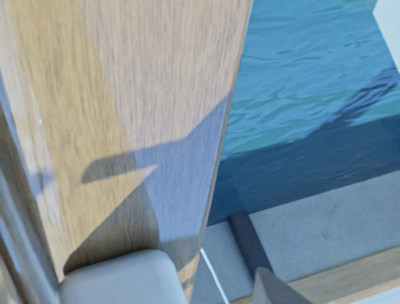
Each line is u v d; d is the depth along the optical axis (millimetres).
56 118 458
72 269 686
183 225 697
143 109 488
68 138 484
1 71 399
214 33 444
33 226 577
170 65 456
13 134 455
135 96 471
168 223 678
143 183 585
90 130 486
